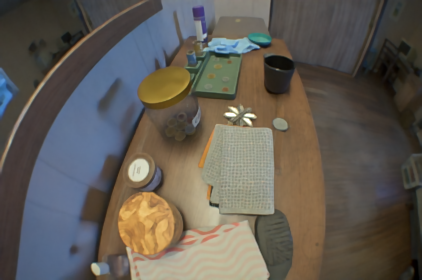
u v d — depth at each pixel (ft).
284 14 4.212
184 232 0.798
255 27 3.042
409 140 3.055
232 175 0.822
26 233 0.248
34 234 0.298
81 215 0.695
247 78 1.425
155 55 1.432
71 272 0.445
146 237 0.583
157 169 0.922
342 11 3.051
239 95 1.311
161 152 1.095
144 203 0.668
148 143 1.147
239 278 0.583
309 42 4.872
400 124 3.596
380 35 3.514
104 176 0.943
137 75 1.212
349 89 4.879
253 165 0.833
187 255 0.693
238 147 0.899
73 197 0.653
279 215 0.739
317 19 3.863
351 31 3.568
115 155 1.061
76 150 0.696
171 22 1.596
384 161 3.074
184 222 0.836
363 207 2.629
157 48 1.439
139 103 1.313
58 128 0.557
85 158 0.769
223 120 1.186
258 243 0.696
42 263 0.266
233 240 0.725
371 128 3.802
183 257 0.683
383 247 1.669
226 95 1.254
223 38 1.909
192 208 0.877
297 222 0.757
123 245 0.765
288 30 4.745
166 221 0.619
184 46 1.932
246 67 1.524
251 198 0.776
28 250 0.218
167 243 0.568
